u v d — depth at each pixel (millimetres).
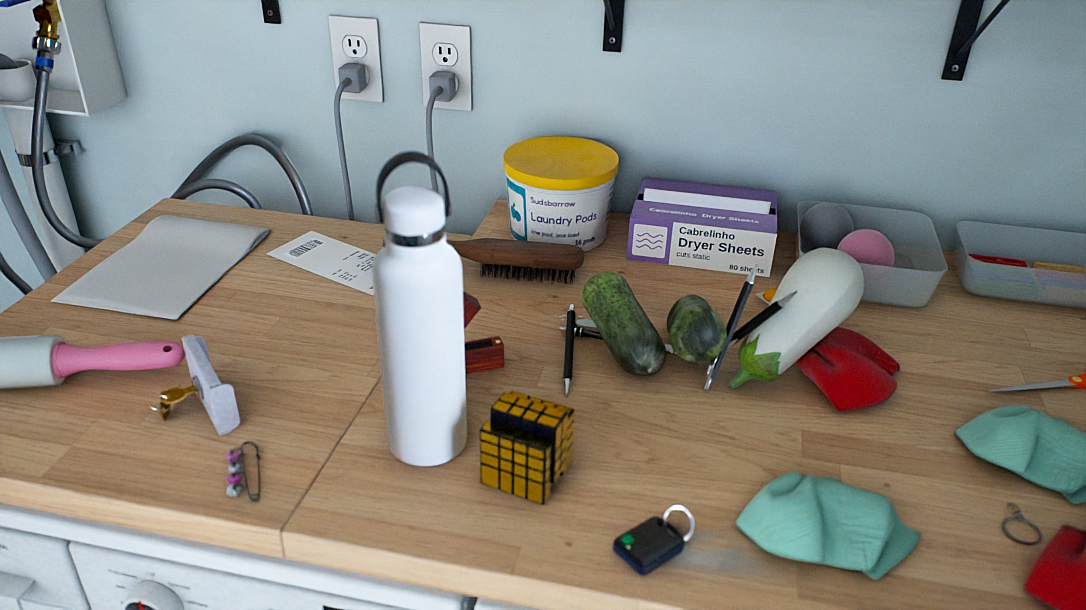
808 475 751
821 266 876
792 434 846
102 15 1266
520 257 1063
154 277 1063
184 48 1278
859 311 1040
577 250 1080
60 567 833
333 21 1202
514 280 1085
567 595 687
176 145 1367
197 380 833
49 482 769
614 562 706
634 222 1108
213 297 1036
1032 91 1058
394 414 774
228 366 920
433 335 723
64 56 1325
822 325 873
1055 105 1060
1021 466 783
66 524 803
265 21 1224
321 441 822
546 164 1117
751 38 1098
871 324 1016
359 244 1156
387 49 1211
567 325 961
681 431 846
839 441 838
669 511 730
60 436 821
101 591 838
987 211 1143
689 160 1197
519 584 693
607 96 1176
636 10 1111
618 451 819
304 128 1302
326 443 820
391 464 798
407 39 1197
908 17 1046
